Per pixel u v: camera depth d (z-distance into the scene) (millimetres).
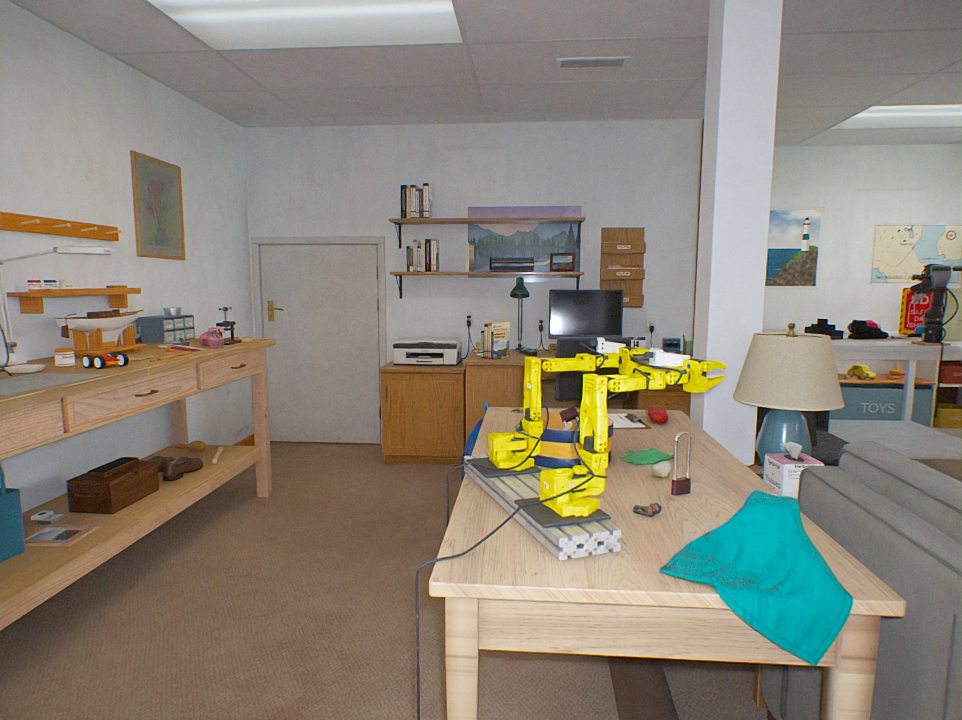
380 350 4591
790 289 5198
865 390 4841
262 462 3522
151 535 3014
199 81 3445
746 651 994
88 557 2142
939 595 958
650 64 3166
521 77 3369
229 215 4277
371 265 4526
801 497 1452
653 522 1228
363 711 1781
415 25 2689
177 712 1776
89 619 2264
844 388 4852
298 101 3825
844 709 978
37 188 2609
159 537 2991
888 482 1230
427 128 4364
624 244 4287
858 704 975
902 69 3234
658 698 1617
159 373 2415
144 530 2454
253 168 4501
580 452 1204
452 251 4463
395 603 2380
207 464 3157
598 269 4395
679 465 1610
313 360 4656
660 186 4287
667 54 3026
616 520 1238
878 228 5081
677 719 1581
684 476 1519
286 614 2300
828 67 3206
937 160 4978
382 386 4103
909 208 5043
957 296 3652
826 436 3023
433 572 1015
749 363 1922
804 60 3105
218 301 4140
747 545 1035
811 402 1795
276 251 4570
